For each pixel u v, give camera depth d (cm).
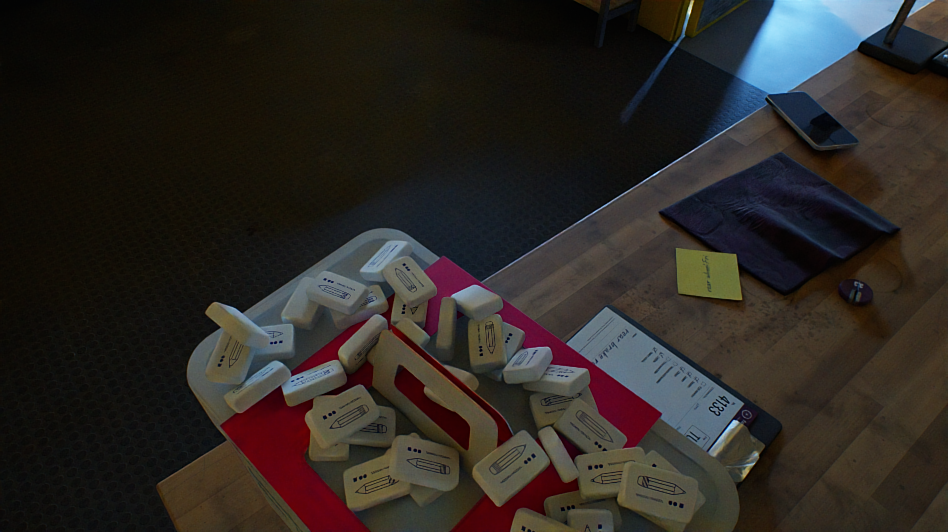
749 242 87.2
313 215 219.2
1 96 265.2
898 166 98.5
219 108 260.7
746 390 72.1
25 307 192.0
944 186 95.5
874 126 105.3
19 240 210.5
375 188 228.7
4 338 184.5
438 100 265.5
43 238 211.1
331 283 45.9
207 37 298.4
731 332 77.4
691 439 67.6
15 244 209.3
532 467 34.4
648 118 257.9
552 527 33.8
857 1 325.5
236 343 42.3
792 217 90.5
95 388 173.7
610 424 38.7
